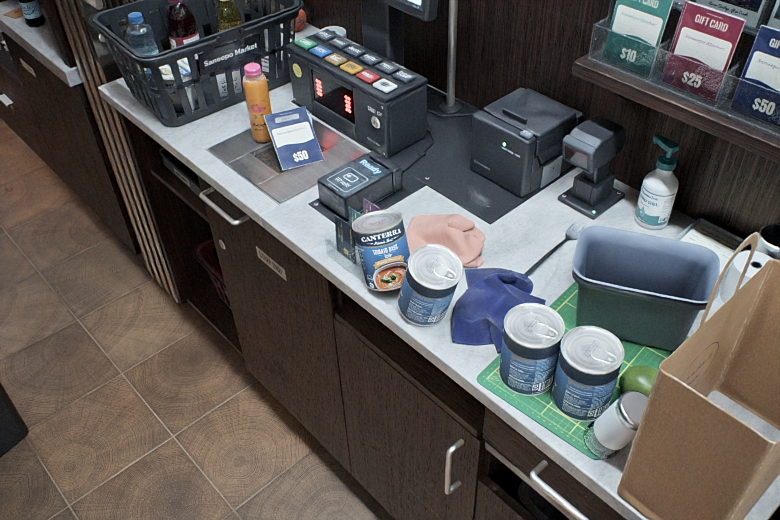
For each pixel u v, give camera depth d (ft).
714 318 2.905
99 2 5.865
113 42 5.252
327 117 5.533
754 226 4.339
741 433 2.523
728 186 4.342
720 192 4.402
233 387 7.459
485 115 4.760
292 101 5.813
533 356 3.463
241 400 7.337
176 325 8.108
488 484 4.429
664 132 4.495
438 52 5.690
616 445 3.276
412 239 4.489
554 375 3.664
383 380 4.817
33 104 8.771
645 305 3.664
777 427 3.496
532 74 5.074
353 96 5.135
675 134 4.444
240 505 6.504
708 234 4.458
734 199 4.353
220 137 5.484
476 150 4.921
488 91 5.481
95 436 7.071
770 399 3.444
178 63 5.591
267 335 6.189
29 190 10.020
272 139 5.161
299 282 5.094
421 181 4.997
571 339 3.459
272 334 6.078
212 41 5.251
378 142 5.175
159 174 6.674
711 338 3.049
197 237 7.556
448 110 5.602
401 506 5.726
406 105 5.044
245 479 6.686
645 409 2.847
